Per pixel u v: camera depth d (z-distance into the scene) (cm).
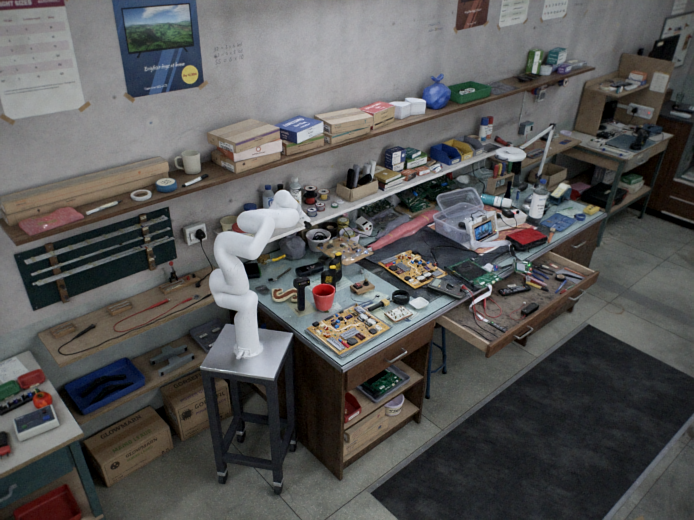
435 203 371.9
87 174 233.9
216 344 255.6
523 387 345.5
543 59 417.6
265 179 295.7
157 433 291.4
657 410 331.5
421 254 316.6
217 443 269.4
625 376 354.8
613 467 297.9
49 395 219.9
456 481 289.4
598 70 478.8
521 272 304.2
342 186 314.7
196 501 278.0
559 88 449.8
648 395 341.4
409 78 333.9
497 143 393.3
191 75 245.0
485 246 326.0
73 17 206.4
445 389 343.4
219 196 281.4
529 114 437.0
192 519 270.1
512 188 379.7
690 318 405.0
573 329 392.8
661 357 370.1
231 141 247.3
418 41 325.9
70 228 215.8
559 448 307.7
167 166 245.2
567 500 281.2
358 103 315.9
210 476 290.0
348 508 276.0
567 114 476.0
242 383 345.2
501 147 387.1
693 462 301.5
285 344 256.3
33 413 213.4
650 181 522.0
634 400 337.9
